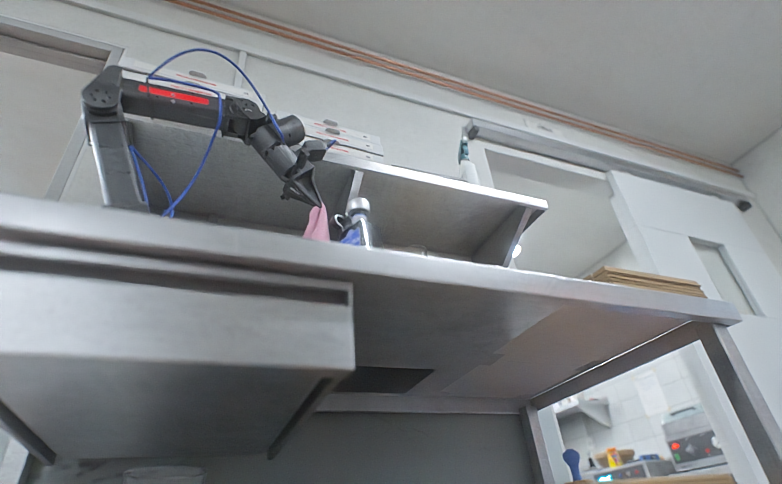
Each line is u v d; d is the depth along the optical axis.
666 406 3.312
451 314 0.825
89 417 0.638
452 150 1.987
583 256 4.017
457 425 1.278
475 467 1.230
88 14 1.600
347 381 1.095
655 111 2.665
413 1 1.999
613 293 0.762
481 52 2.239
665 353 1.003
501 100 2.400
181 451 0.873
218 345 0.489
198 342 0.482
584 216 3.501
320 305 0.563
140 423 0.686
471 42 2.189
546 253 3.917
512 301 0.802
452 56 2.243
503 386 1.254
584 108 2.598
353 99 1.916
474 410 1.303
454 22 2.097
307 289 0.602
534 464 1.265
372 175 1.256
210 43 1.754
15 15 1.474
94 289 0.472
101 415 0.635
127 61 1.065
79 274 0.503
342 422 1.160
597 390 3.917
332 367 0.525
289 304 0.547
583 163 2.337
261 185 1.250
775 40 2.332
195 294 0.510
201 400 0.618
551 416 1.417
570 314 0.874
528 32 2.172
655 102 2.608
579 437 4.028
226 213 1.336
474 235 1.549
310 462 1.080
